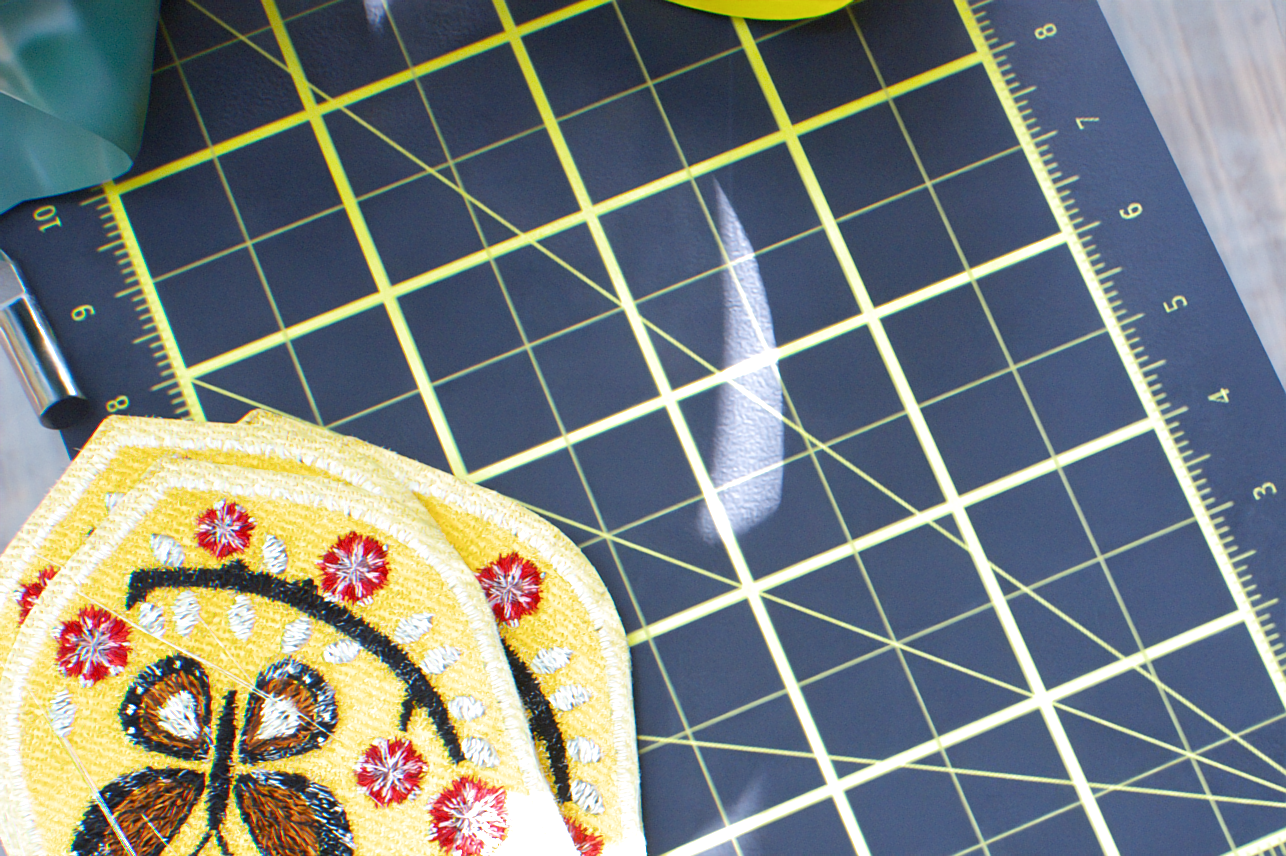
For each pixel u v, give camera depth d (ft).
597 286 1.293
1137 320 1.288
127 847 1.211
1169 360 1.284
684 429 1.277
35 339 1.263
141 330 1.289
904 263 1.295
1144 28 1.332
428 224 1.300
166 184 1.305
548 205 1.302
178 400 1.281
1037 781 1.239
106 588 1.236
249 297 1.292
